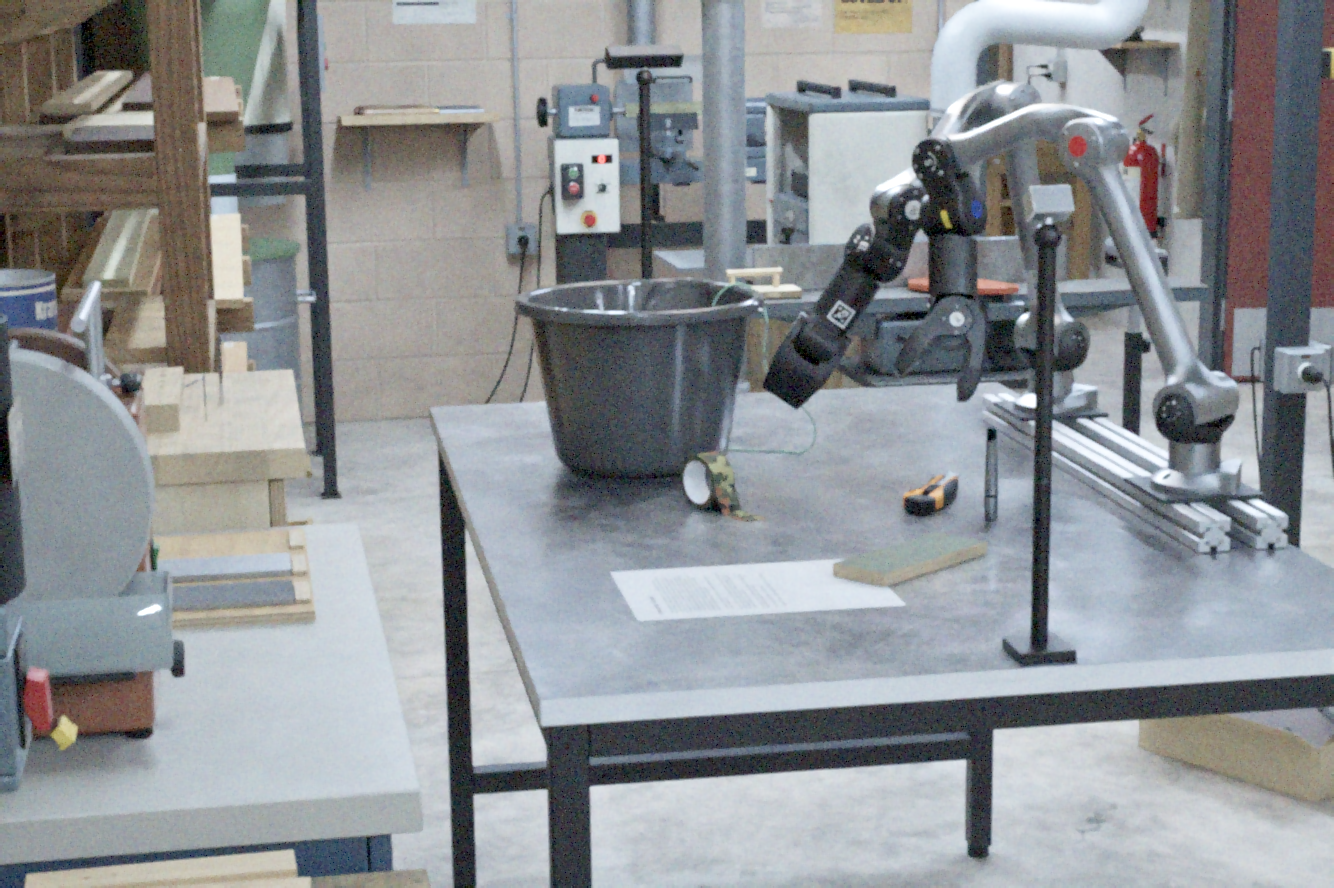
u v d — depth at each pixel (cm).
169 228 335.4
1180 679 231.3
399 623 548.5
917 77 813.0
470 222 794.0
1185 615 246.0
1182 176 890.4
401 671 510.4
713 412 313.8
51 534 188.6
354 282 790.7
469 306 799.7
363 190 785.1
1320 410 796.9
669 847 405.4
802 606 251.4
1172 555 271.3
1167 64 932.2
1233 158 833.8
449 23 779.3
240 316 446.9
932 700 227.4
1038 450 227.5
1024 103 323.6
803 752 389.1
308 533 274.5
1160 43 917.9
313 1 653.2
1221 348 854.2
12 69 430.1
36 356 188.0
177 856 185.8
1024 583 259.7
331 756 195.6
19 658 141.1
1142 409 802.9
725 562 270.7
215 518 280.6
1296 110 547.6
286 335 690.7
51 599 189.6
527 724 473.1
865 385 510.8
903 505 294.8
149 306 394.9
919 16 808.8
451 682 376.2
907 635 240.0
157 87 331.1
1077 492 304.6
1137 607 249.4
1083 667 229.3
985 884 387.1
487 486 312.8
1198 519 271.7
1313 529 628.5
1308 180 551.7
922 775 440.0
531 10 783.5
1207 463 283.2
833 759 390.2
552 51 787.6
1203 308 868.0
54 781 190.3
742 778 439.7
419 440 765.5
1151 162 933.3
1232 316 845.5
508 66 785.8
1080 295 518.4
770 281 521.0
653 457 311.5
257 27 676.0
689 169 747.1
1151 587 257.4
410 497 681.5
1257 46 825.5
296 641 229.7
